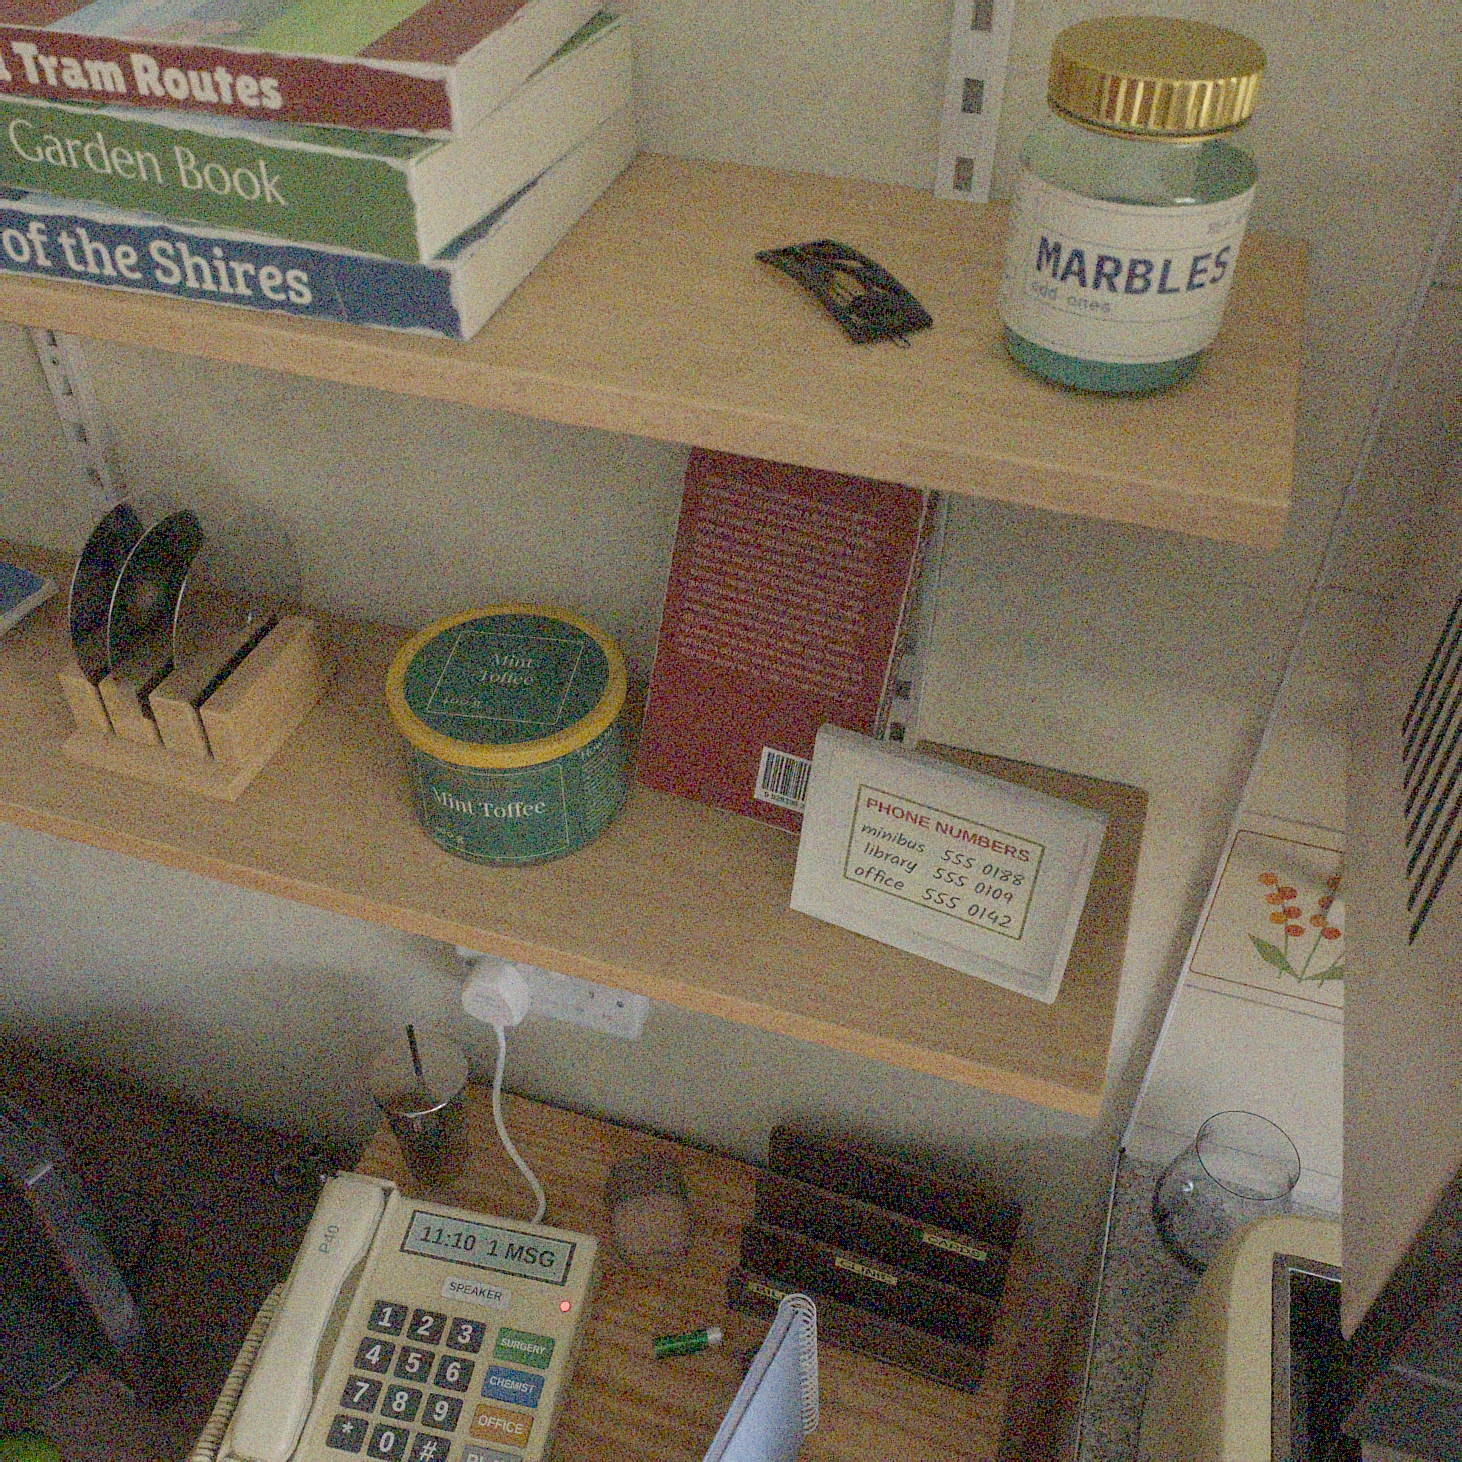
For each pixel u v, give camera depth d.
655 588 0.833
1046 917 0.686
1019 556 0.743
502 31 0.504
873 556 0.713
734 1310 1.070
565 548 0.835
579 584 0.849
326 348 0.525
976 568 0.755
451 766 0.720
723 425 0.493
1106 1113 1.011
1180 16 0.563
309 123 0.496
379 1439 0.961
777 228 0.599
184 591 0.748
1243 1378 0.706
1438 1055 0.433
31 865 1.258
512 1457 0.952
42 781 0.808
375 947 1.169
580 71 0.569
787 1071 1.100
